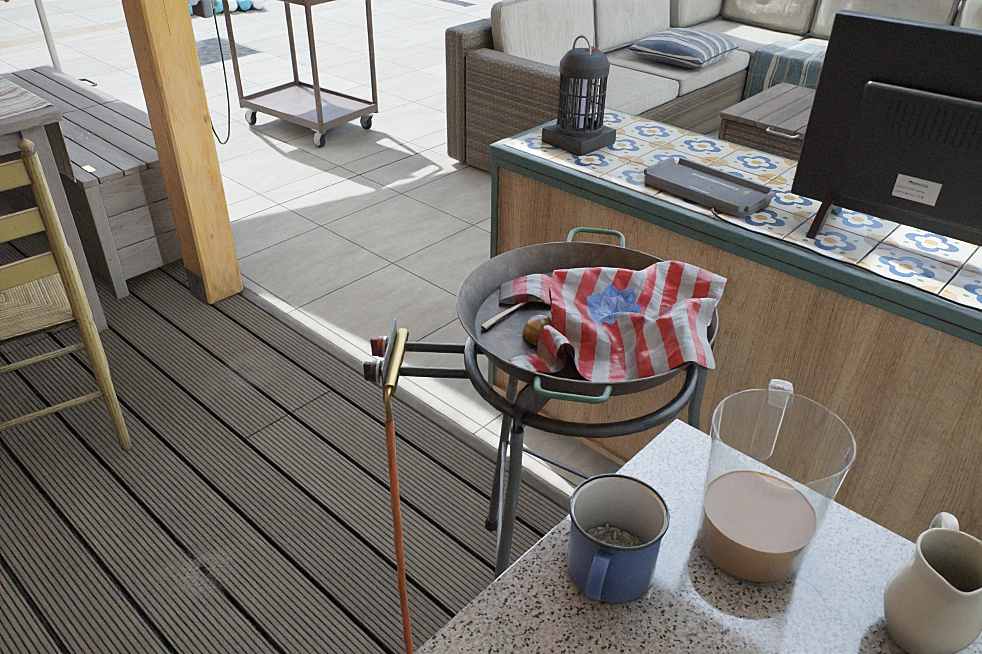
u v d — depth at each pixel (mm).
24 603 1745
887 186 1373
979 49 1220
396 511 1375
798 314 1482
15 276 1746
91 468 2091
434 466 2112
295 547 1881
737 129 3232
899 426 1435
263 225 3267
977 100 1240
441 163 3832
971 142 1261
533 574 729
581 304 1254
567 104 1760
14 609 1731
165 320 2677
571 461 2133
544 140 1842
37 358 2246
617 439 1980
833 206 1485
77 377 2416
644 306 1272
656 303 1282
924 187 1335
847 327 1425
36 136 2227
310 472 2090
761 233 1468
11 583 1787
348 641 1675
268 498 2013
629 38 4086
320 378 2423
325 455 2143
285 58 5297
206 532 1918
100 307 2578
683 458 858
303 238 3176
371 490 2037
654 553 680
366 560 1852
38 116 2164
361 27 6013
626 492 730
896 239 1462
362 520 1955
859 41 1322
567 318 1200
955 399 1343
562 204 1778
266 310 2734
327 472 2089
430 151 3958
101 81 4839
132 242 2737
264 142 4034
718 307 1601
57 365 2462
